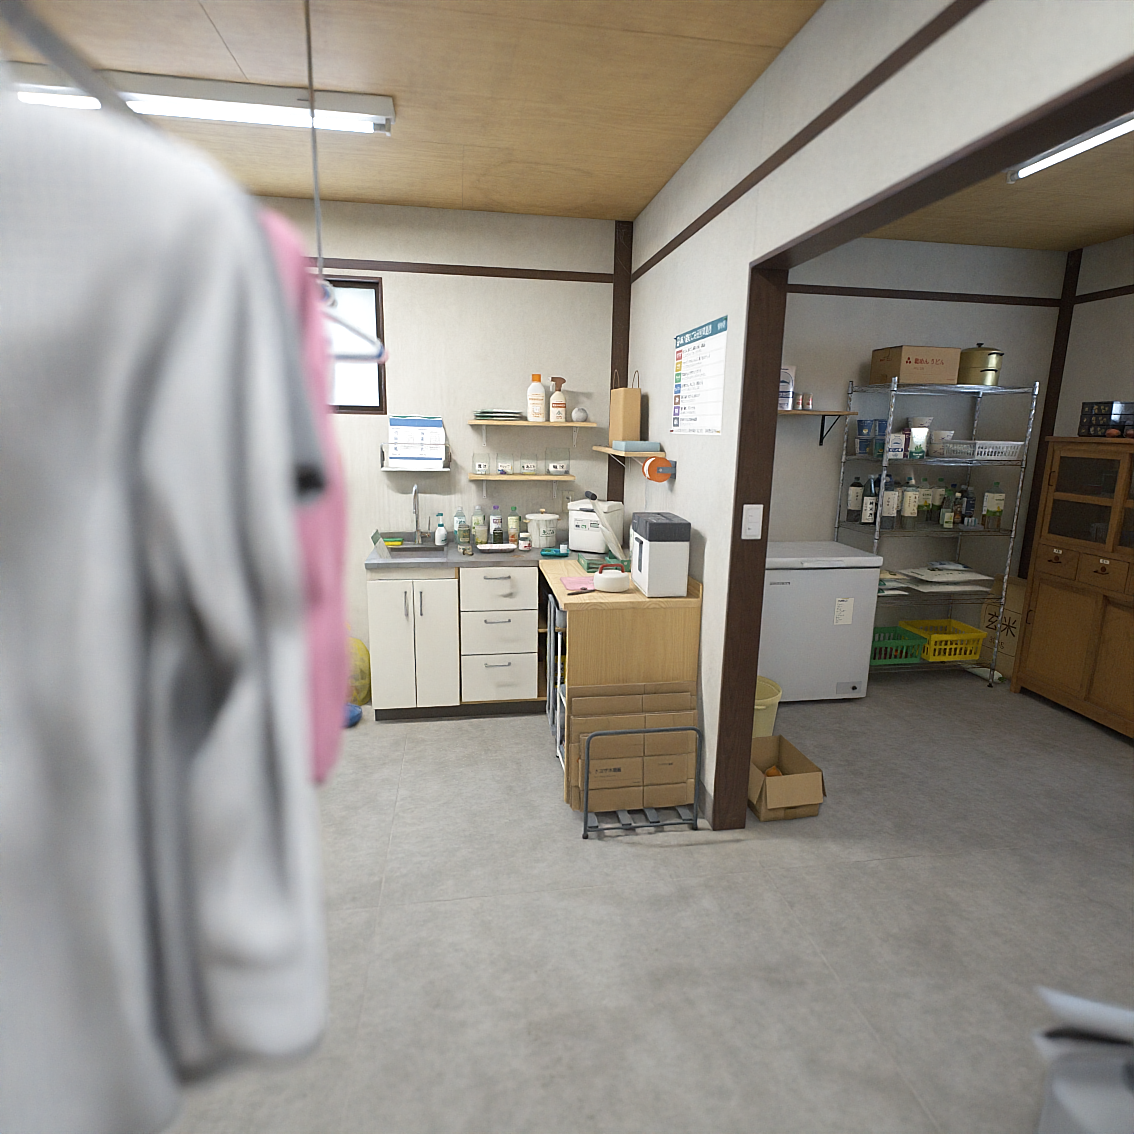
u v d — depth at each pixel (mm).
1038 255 4086
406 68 2114
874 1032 1751
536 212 3542
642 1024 1760
